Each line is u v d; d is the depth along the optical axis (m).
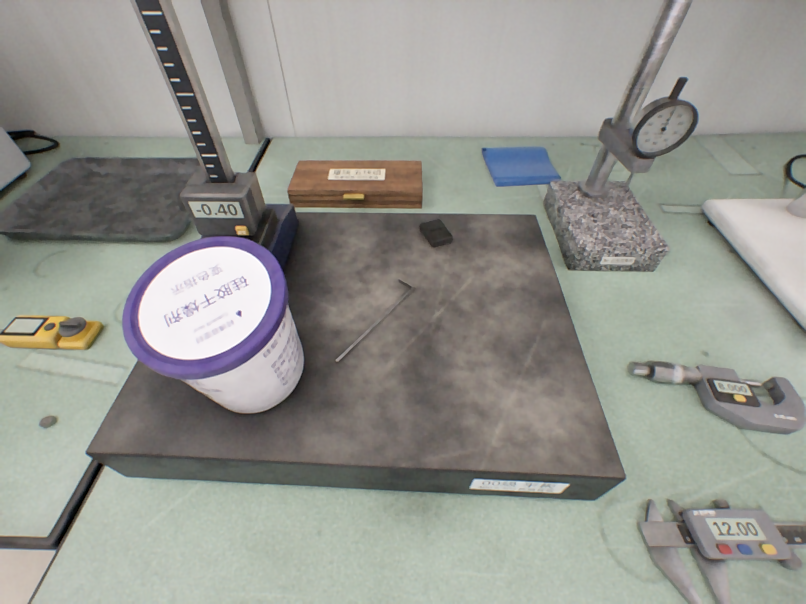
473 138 0.740
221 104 0.737
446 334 0.349
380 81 0.690
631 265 0.483
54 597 0.289
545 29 0.619
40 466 0.352
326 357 0.336
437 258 0.415
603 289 0.474
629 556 0.294
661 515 0.311
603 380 0.392
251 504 0.325
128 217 0.596
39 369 0.421
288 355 0.273
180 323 0.225
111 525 0.318
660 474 0.331
